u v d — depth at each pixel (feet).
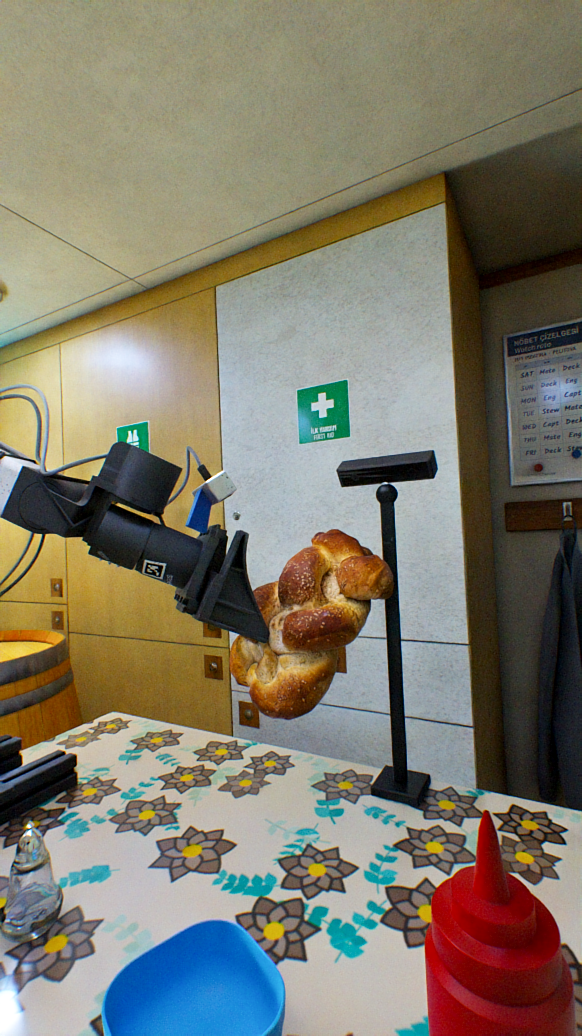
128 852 1.642
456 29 2.550
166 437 4.900
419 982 1.130
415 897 1.388
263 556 4.316
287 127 3.114
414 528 3.646
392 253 3.738
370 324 3.825
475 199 3.879
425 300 3.611
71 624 5.628
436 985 0.608
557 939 0.596
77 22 2.436
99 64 2.654
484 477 4.649
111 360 5.307
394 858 1.555
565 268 4.700
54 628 5.780
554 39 2.626
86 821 1.835
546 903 1.347
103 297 5.180
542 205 3.990
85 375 5.521
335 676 3.964
